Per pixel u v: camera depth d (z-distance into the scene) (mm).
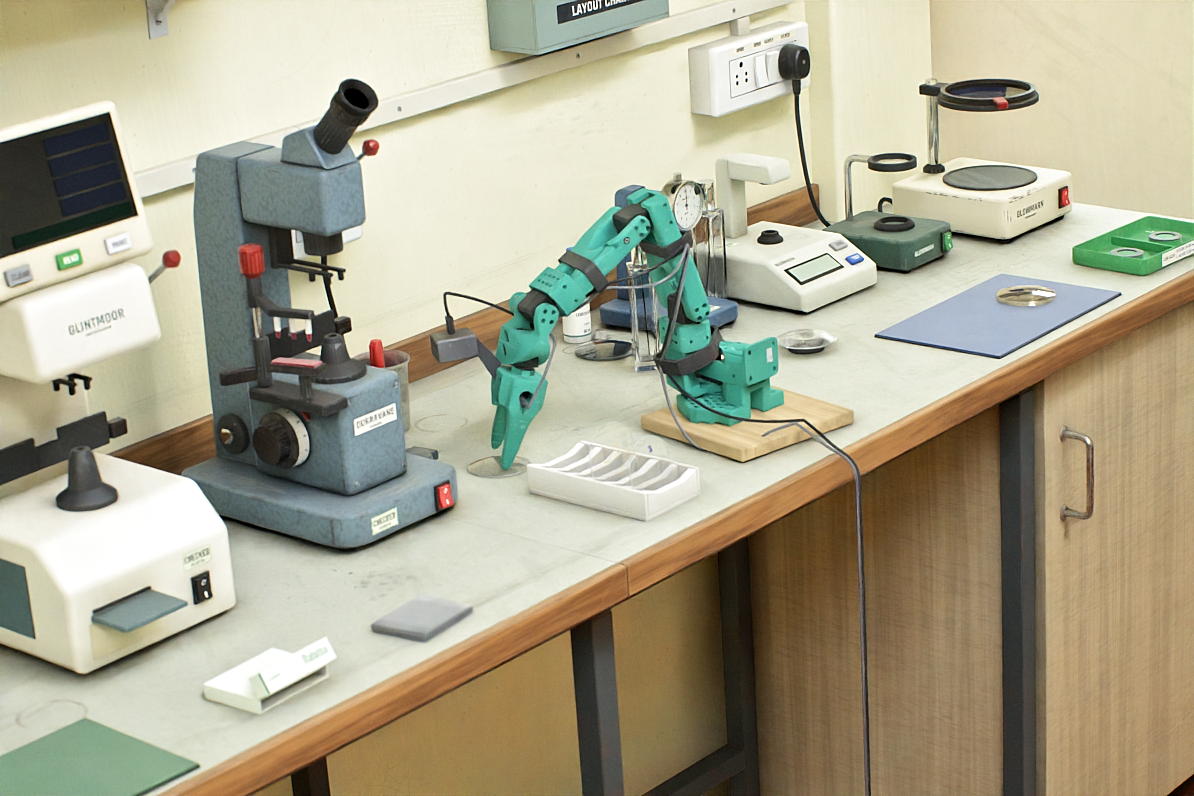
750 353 2781
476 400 2976
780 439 2759
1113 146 5408
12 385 2399
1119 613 3314
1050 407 3097
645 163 3323
